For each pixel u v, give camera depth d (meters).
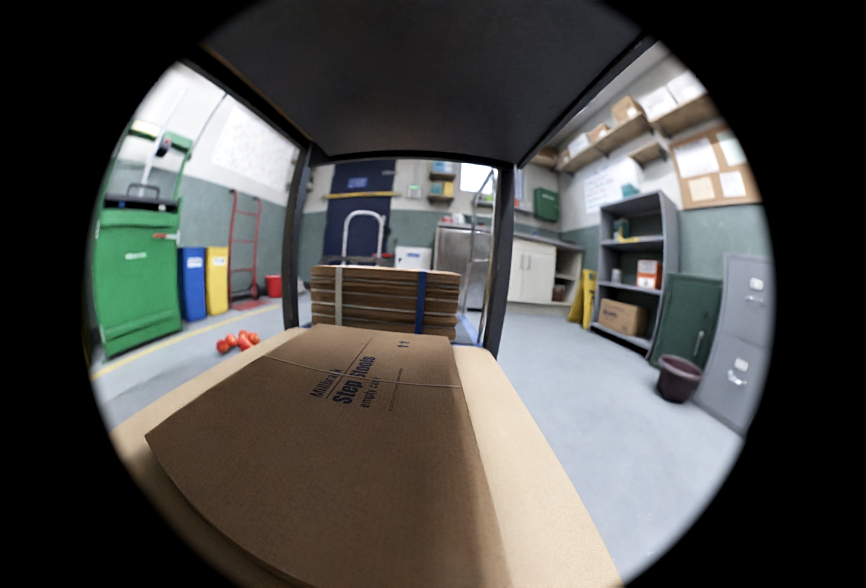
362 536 0.061
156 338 0.330
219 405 0.128
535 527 0.072
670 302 0.568
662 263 0.804
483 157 0.404
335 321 0.675
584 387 0.614
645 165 0.733
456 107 0.228
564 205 2.246
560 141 1.940
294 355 0.310
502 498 0.115
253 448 0.103
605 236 1.308
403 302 0.663
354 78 0.150
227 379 0.179
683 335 0.442
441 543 0.062
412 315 0.668
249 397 0.168
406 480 0.122
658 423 0.263
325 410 0.195
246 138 0.956
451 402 0.245
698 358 0.300
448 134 0.315
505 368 0.828
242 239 1.408
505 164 0.405
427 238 2.493
